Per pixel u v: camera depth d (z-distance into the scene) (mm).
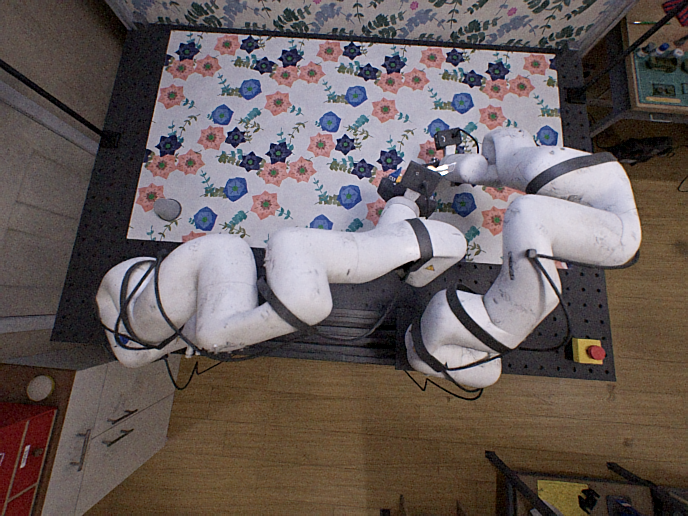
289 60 1040
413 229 427
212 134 982
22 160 1046
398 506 1571
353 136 984
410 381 1693
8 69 667
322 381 1690
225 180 951
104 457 1146
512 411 1665
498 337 440
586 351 802
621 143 1994
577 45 1017
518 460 1617
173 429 1637
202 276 389
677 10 707
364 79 1026
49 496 929
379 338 820
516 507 1389
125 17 1012
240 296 376
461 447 1628
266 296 338
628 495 1394
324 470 1603
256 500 1573
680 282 1813
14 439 814
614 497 1383
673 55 1196
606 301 883
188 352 770
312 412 1659
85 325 861
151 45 1050
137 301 431
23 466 844
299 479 1594
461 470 1606
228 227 920
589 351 784
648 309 1780
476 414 1661
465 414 1661
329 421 1650
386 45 1054
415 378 1696
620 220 378
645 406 1674
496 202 941
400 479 1596
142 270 474
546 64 1043
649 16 1276
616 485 1402
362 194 944
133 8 1017
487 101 1012
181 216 926
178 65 1033
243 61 1038
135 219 924
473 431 1644
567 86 1026
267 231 918
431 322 477
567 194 442
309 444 1627
